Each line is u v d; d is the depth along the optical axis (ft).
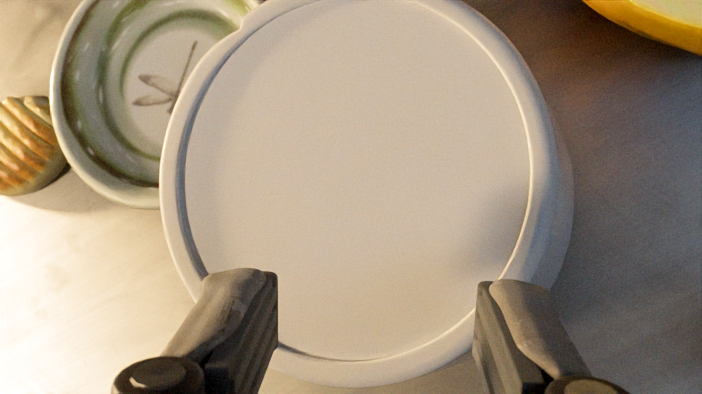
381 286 0.514
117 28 0.888
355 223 0.523
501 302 0.381
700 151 0.725
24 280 0.937
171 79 0.874
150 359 0.308
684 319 0.713
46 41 0.966
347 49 0.537
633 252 0.733
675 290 0.718
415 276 0.508
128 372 0.297
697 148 0.726
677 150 0.731
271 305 0.396
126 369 0.299
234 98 0.559
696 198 0.722
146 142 0.874
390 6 0.531
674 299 0.718
